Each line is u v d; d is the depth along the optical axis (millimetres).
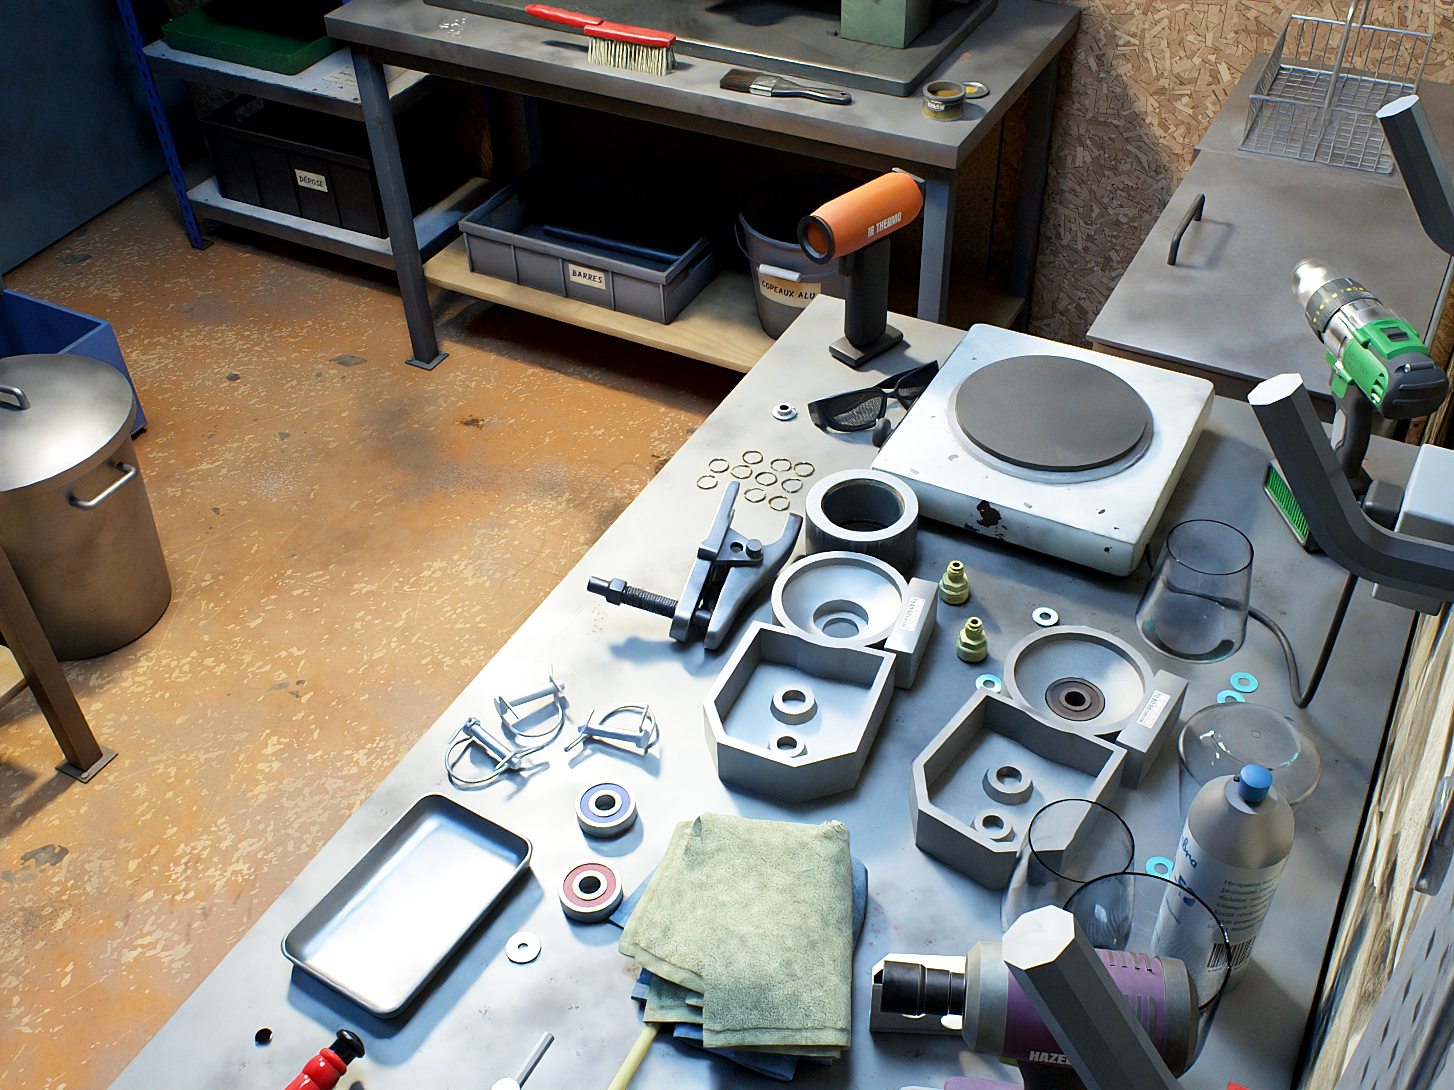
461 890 1079
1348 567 159
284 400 3111
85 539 2378
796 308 2772
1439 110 2111
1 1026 2012
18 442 2264
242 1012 1012
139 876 2194
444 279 3081
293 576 2690
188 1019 1009
